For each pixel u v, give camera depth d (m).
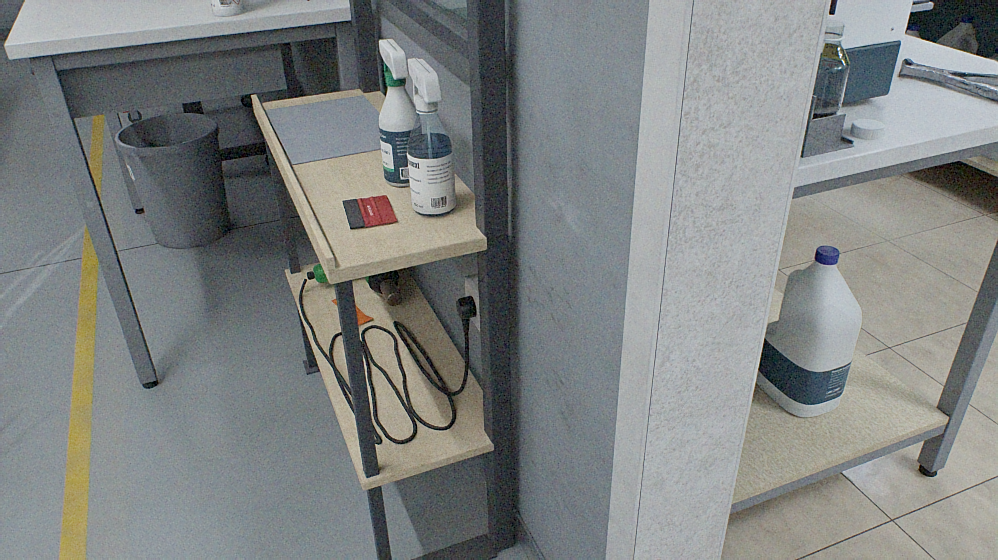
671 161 0.763
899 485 1.699
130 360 2.134
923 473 1.722
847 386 1.706
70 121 1.649
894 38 1.188
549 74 0.987
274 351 2.156
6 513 1.682
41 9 1.764
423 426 1.449
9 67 4.541
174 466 1.790
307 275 1.833
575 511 1.256
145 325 2.275
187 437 1.871
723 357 0.942
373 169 1.403
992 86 1.310
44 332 2.255
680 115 0.740
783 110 0.787
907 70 1.348
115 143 2.739
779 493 1.504
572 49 0.914
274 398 1.987
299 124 1.595
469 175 1.377
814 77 0.781
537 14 0.980
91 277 2.510
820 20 0.749
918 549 1.556
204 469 1.781
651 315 0.864
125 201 2.985
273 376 2.062
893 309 2.269
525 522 1.536
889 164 1.113
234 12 1.672
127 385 2.043
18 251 2.667
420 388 1.542
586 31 0.874
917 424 1.600
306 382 2.038
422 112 1.163
